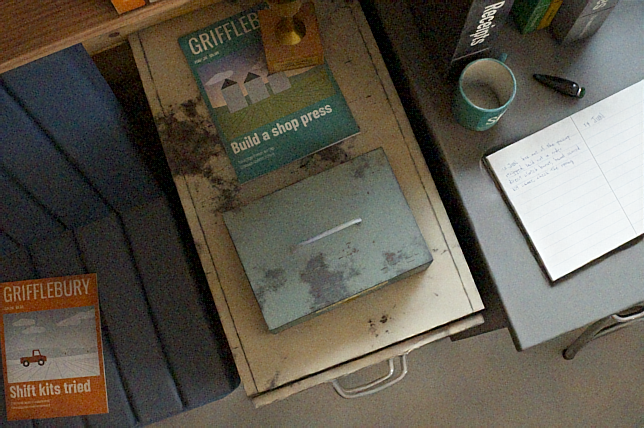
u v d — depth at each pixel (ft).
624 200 3.635
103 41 3.976
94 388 4.626
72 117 3.623
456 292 3.704
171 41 3.988
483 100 3.769
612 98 3.737
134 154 4.157
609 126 3.709
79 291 4.703
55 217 4.518
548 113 3.771
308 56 3.788
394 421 5.876
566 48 3.838
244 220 3.491
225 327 3.691
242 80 3.919
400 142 3.856
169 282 4.731
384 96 3.906
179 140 3.880
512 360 5.949
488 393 5.903
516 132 3.755
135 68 4.408
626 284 3.598
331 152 3.852
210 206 3.809
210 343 4.685
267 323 3.398
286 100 3.893
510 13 3.881
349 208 3.493
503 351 5.965
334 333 3.677
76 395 4.620
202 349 4.679
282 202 3.504
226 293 3.723
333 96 3.893
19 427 4.605
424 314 3.687
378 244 3.458
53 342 4.660
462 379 5.929
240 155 3.841
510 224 3.665
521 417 5.862
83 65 3.456
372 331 3.675
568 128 3.710
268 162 3.831
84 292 4.702
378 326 3.680
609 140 3.695
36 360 4.645
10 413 4.600
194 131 3.887
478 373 5.935
